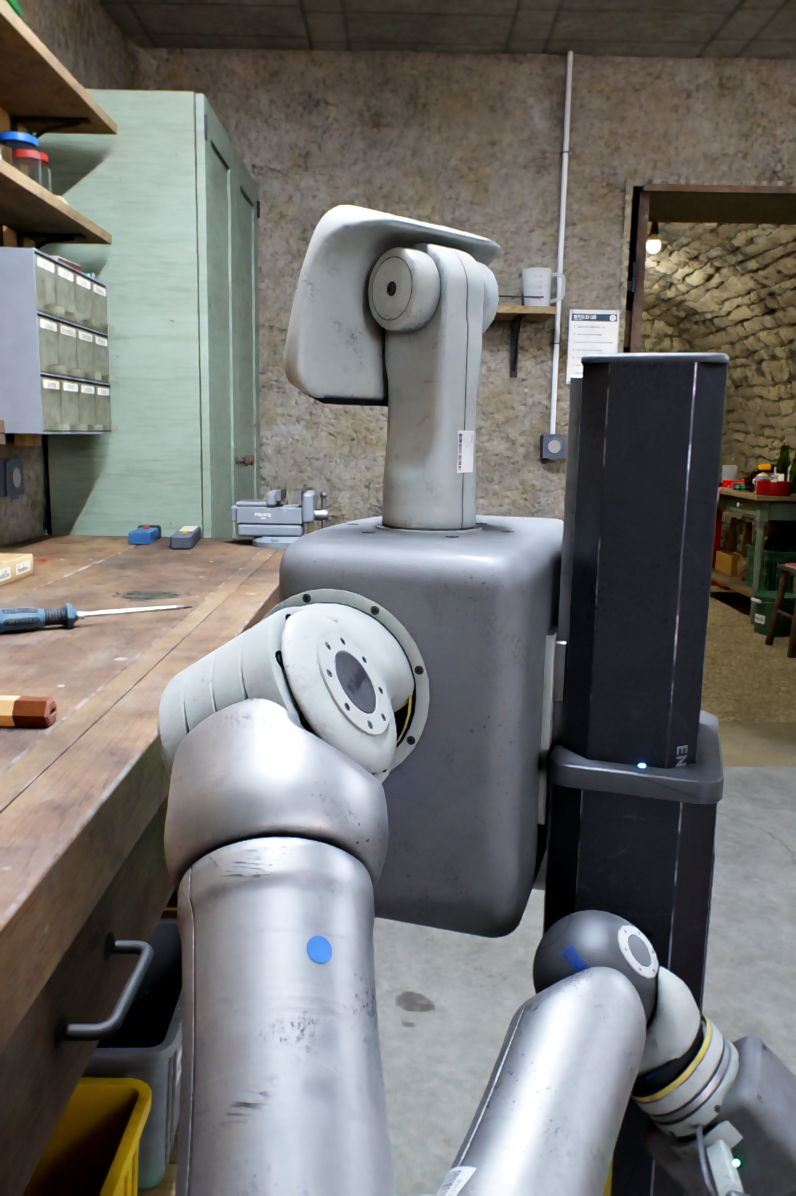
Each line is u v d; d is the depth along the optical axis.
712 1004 1.862
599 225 2.923
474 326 0.651
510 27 2.654
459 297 0.639
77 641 1.100
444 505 0.661
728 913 2.221
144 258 2.113
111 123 1.970
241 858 0.395
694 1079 0.502
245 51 2.838
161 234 2.104
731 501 6.088
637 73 2.852
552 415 3.001
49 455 2.192
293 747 0.428
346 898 0.398
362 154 2.896
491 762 0.559
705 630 0.602
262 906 0.381
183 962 0.393
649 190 2.876
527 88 2.854
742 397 7.374
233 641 0.491
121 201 2.092
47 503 2.241
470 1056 1.693
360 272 0.661
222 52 2.841
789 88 2.855
